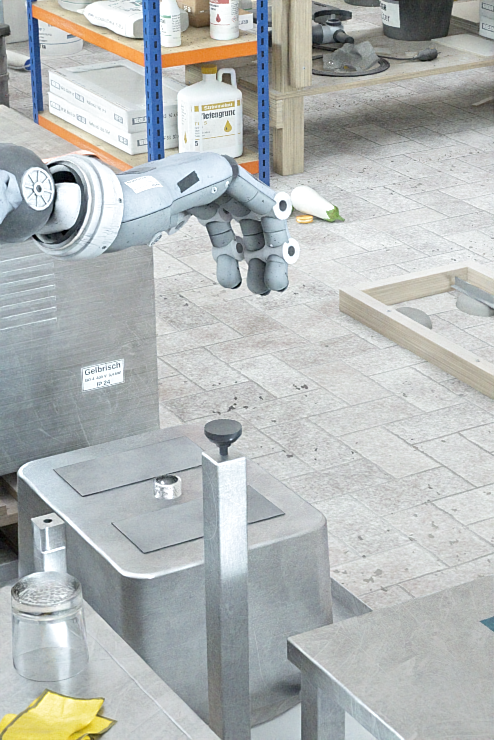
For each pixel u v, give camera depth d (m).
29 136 3.822
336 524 3.740
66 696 1.931
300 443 4.090
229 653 2.248
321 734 2.197
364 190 5.750
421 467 3.971
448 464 3.983
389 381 4.394
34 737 1.821
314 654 2.134
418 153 6.106
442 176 5.871
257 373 4.450
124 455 3.262
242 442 4.099
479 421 4.181
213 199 1.650
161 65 5.438
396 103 6.684
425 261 5.152
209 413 4.243
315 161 6.040
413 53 6.204
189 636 2.946
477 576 3.538
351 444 4.081
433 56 6.128
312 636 2.171
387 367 4.472
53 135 3.840
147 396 3.653
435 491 3.867
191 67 6.231
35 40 6.189
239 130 5.715
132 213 1.555
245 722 2.299
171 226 1.750
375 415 4.219
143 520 3.037
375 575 3.548
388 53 6.212
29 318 3.461
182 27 5.656
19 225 1.482
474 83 6.930
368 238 5.336
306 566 3.022
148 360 3.626
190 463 3.229
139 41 5.582
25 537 3.228
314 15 6.333
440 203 5.621
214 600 2.227
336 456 4.027
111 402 3.616
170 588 2.899
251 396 4.327
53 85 6.192
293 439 4.109
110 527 3.021
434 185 5.786
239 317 4.786
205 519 2.201
